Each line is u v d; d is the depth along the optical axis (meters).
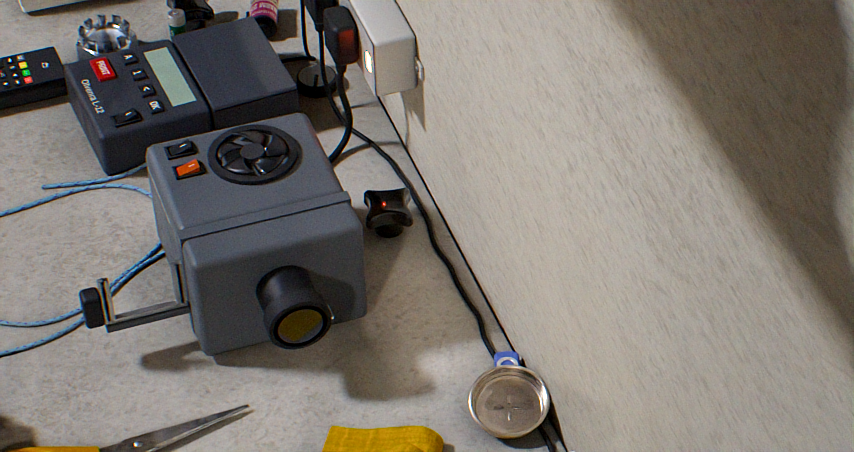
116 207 1.680
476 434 1.518
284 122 1.606
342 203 1.542
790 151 0.998
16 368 1.545
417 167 1.737
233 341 1.549
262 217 1.525
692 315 1.188
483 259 1.607
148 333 1.578
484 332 1.590
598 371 1.392
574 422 1.480
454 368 1.565
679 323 1.213
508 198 1.495
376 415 1.527
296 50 1.842
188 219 1.520
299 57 1.827
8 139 1.736
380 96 1.801
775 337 1.077
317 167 1.569
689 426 1.243
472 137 1.546
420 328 1.595
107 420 1.511
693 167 1.127
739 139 1.055
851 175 0.940
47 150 1.728
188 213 1.525
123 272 1.621
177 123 1.701
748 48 1.015
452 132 1.598
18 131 1.744
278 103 1.738
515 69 1.397
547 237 1.426
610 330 1.343
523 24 1.354
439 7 1.541
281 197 1.542
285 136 1.588
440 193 1.684
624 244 1.272
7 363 1.548
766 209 1.045
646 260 1.240
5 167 1.710
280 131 1.592
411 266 1.645
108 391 1.532
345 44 1.652
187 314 1.595
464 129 1.562
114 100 1.710
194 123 1.710
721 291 1.134
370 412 1.529
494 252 1.570
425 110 1.661
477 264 1.628
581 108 1.284
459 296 1.623
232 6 1.886
